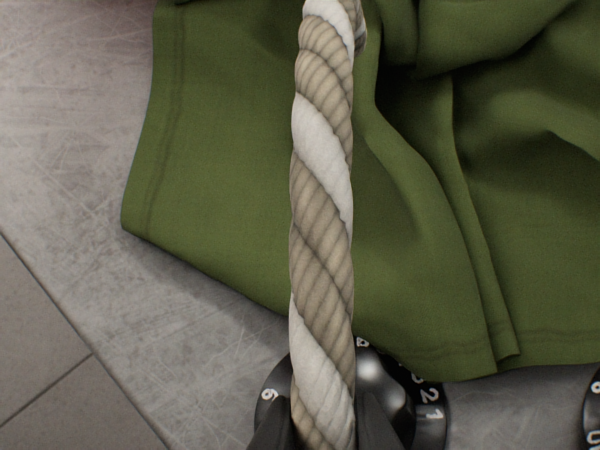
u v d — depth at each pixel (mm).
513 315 378
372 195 388
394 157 371
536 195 397
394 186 376
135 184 414
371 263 377
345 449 209
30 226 418
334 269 209
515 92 405
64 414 1331
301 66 231
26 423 1331
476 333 364
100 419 1325
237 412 387
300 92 227
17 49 445
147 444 1310
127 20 445
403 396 352
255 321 397
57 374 1349
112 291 406
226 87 427
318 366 206
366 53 380
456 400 381
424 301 362
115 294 405
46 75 440
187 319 400
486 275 378
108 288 406
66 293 407
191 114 427
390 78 419
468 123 405
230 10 426
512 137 392
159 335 399
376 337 371
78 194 421
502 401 380
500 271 387
